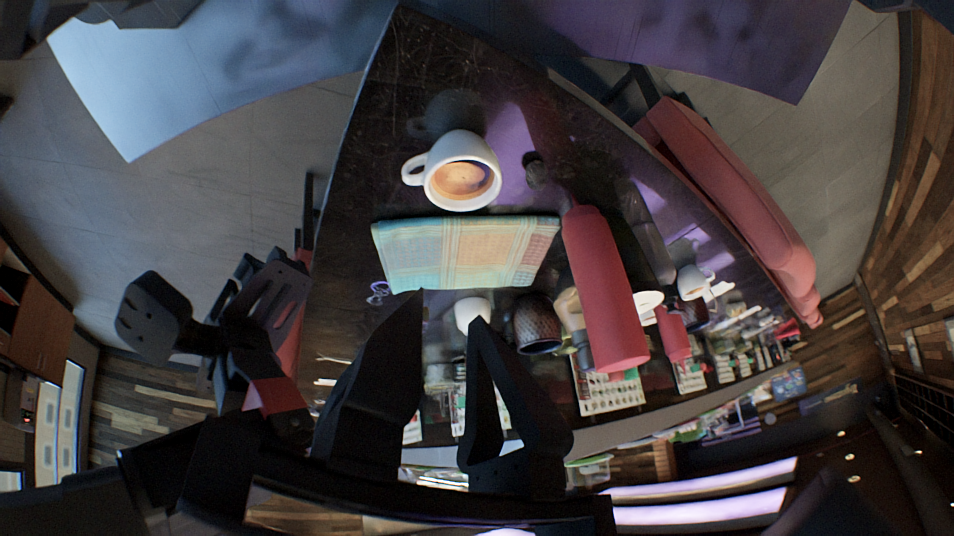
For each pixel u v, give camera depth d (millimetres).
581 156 316
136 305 115
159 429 2558
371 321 631
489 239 412
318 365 892
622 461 7566
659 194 379
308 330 640
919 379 1338
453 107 250
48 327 968
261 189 1109
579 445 705
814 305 744
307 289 231
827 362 4382
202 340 161
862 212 1699
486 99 247
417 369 95
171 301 133
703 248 522
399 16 171
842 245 2319
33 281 755
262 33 194
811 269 429
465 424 139
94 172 651
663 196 383
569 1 219
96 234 932
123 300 108
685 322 628
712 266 598
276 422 146
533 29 246
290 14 188
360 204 339
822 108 862
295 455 63
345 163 285
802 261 388
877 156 1046
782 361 3240
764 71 259
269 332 225
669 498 4584
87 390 1864
